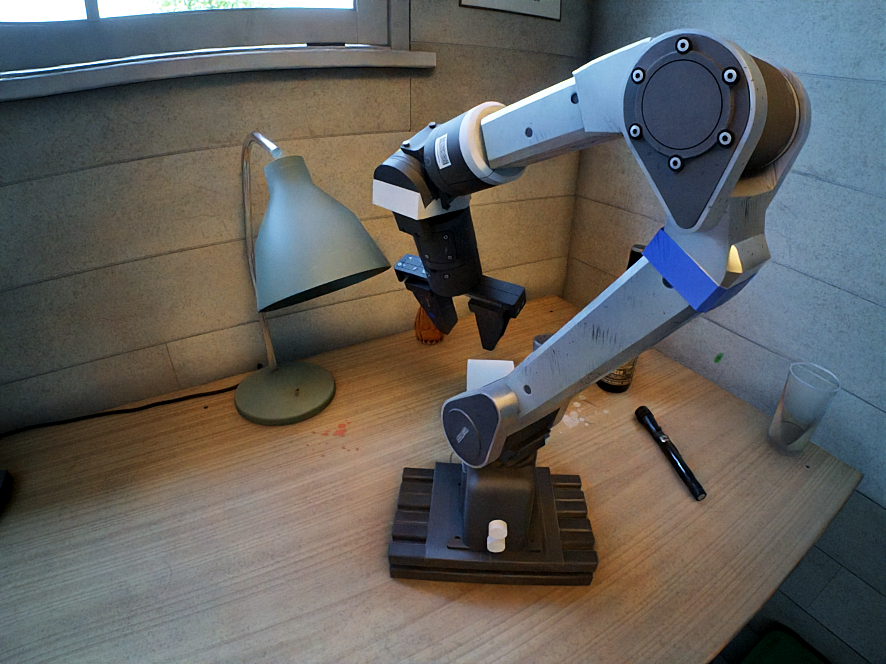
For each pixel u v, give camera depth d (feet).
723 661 2.875
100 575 1.347
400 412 2.233
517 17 2.444
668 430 2.121
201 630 1.237
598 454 1.987
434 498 1.571
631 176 2.808
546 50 2.634
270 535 1.583
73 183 1.727
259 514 1.663
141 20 1.608
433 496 1.579
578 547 1.439
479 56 2.448
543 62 2.662
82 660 1.082
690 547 1.540
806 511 1.634
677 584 1.410
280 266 1.394
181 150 1.924
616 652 1.219
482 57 2.460
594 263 3.276
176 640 1.194
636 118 0.617
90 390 2.130
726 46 0.486
